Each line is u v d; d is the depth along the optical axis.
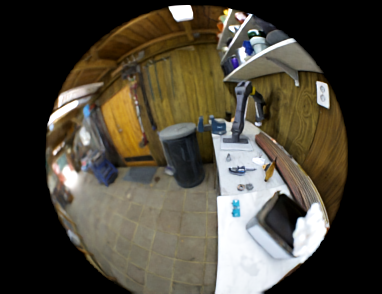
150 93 1.136
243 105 0.490
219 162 0.506
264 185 0.324
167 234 0.862
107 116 1.345
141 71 0.872
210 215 1.049
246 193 0.314
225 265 0.116
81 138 1.720
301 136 0.298
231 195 0.323
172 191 1.467
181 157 1.230
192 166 1.277
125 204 1.244
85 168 1.000
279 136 0.539
